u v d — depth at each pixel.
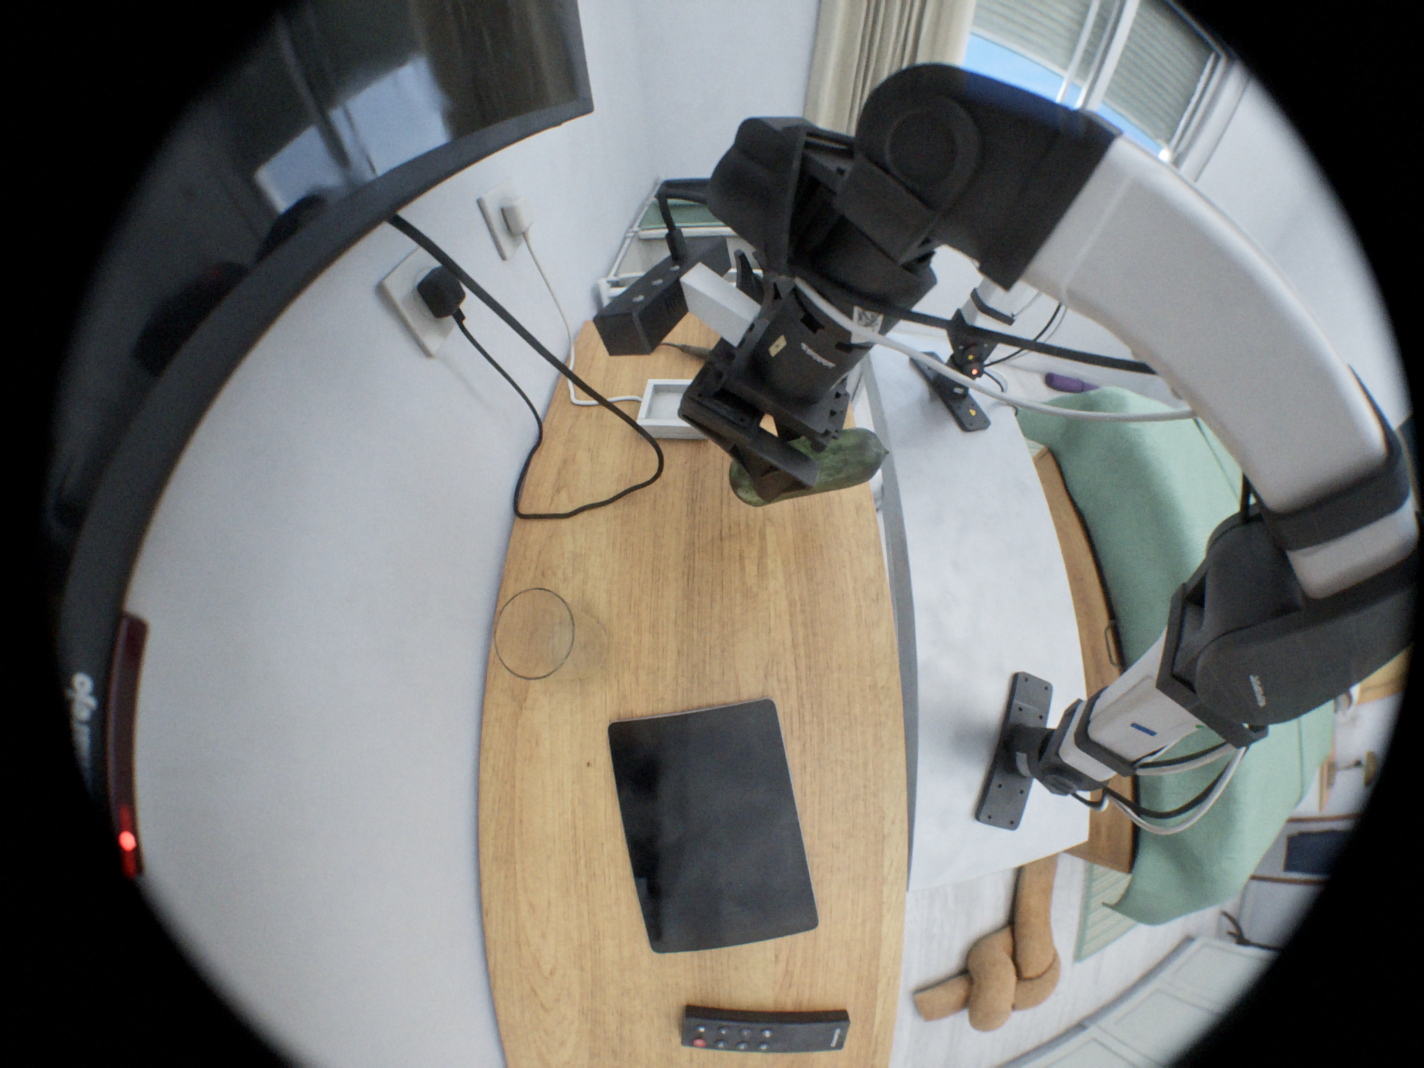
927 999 0.510
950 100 0.052
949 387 0.541
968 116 0.052
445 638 0.281
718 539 0.389
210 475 0.077
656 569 0.374
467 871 0.228
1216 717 0.074
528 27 0.079
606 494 0.411
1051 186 0.052
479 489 0.345
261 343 0.095
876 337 0.154
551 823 0.262
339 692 0.156
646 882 0.238
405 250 0.186
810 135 0.104
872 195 0.089
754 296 0.473
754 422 0.218
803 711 0.316
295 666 0.126
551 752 0.292
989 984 0.443
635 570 0.373
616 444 0.442
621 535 0.390
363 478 0.191
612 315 0.155
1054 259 0.068
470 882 0.225
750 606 0.359
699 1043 0.147
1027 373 1.725
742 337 0.207
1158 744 0.125
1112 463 0.750
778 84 0.685
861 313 0.144
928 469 0.496
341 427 0.167
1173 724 0.111
